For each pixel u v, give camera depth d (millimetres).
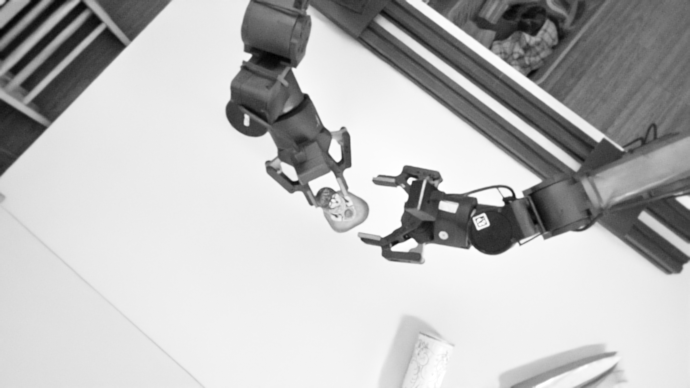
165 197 989
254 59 621
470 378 930
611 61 1935
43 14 1957
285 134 614
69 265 964
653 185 591
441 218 682
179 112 1021
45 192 989
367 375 930
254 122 613
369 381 928
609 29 1959
